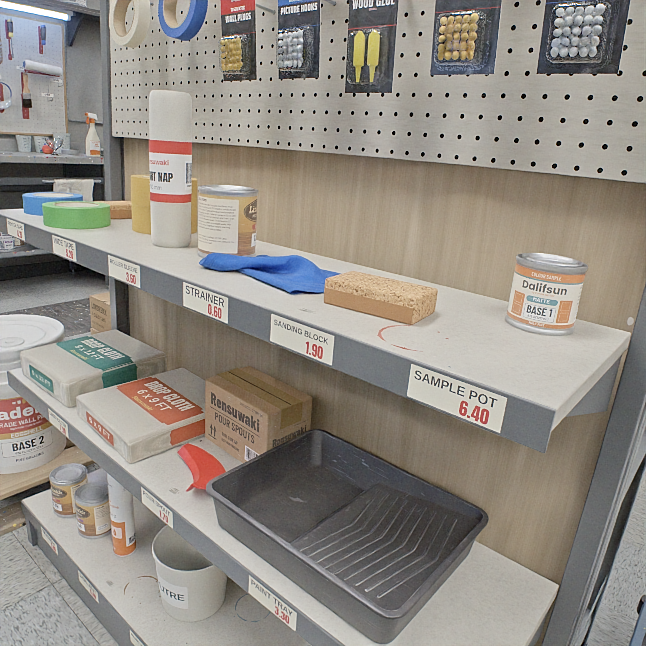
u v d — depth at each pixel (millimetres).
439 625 611
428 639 591
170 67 1024
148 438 881
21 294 3331
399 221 786
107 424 905
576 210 623
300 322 521
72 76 3589
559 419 390
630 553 1466
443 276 756
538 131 605
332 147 804
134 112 1133
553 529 717
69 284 3634
